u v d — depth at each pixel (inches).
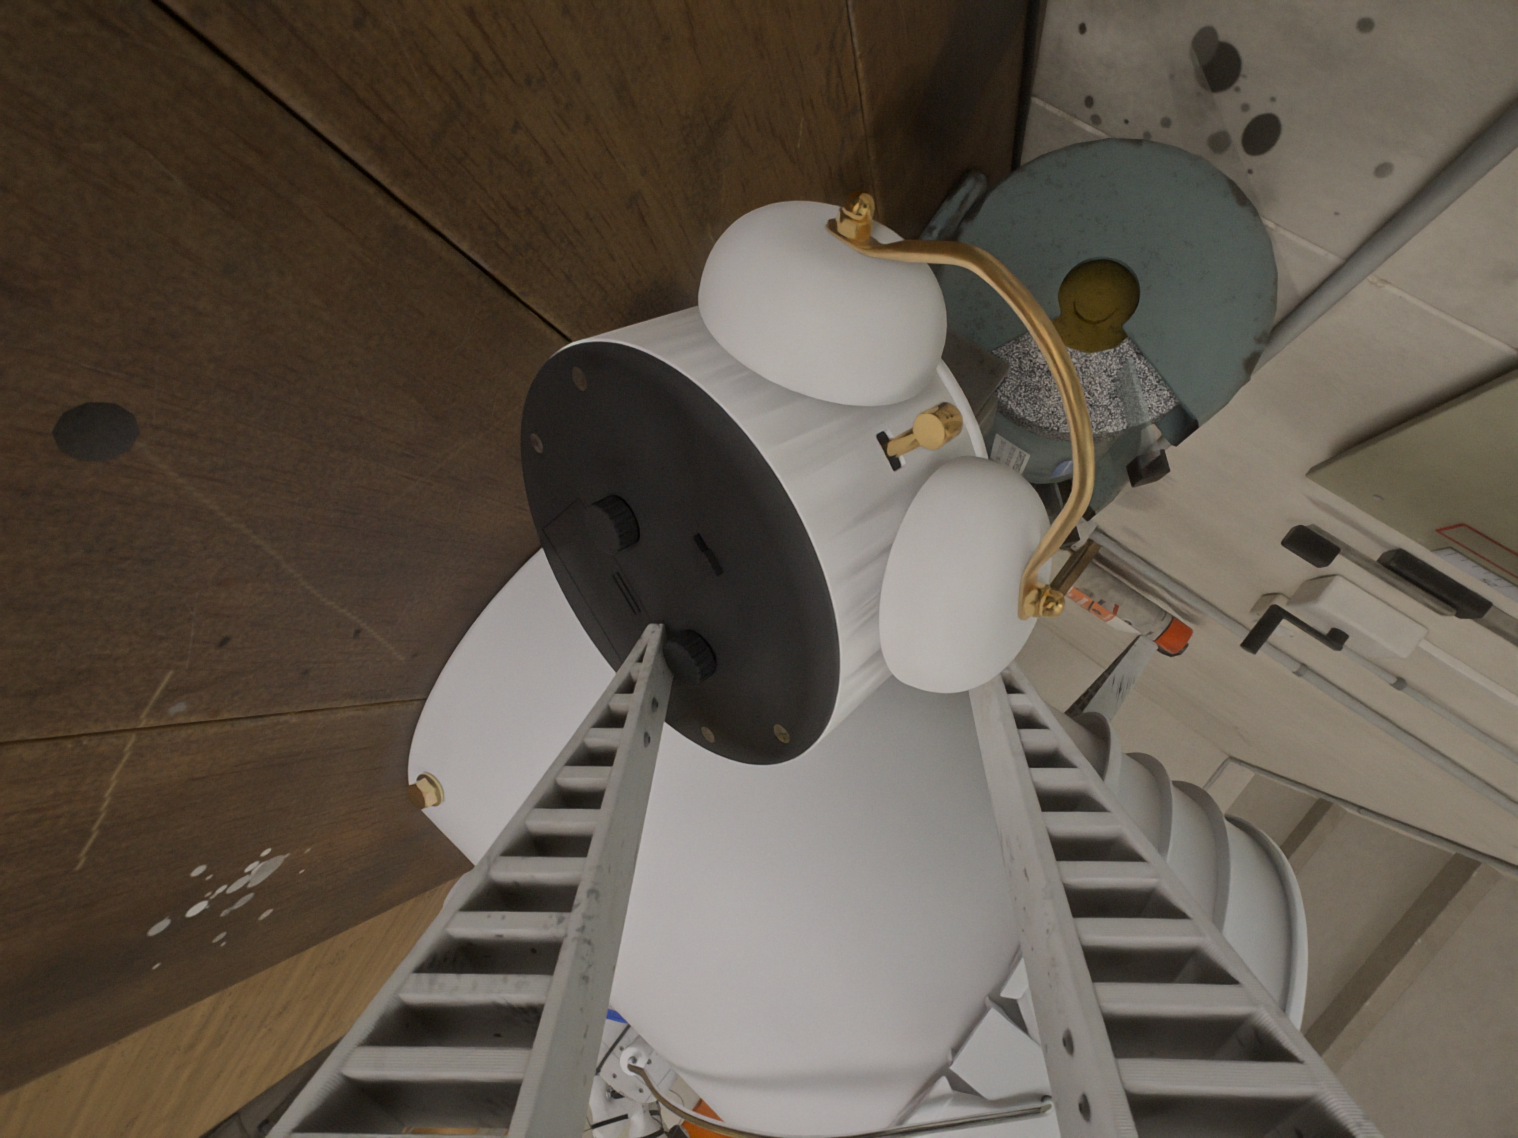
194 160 5.79
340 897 15.25
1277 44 15.08
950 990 10.72
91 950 10.16
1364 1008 74.05
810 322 4.89
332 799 12.80
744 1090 11.93
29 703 7.33
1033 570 5.49
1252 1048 4.29
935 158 17.59
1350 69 14.61
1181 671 85.71
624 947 12.33
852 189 15.08
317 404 7.94
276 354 7.24
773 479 5.18
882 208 16.83
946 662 5.51
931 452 6.30
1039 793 5.57
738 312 5.04
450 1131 128.17
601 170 9.25
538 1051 4.03
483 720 12.79
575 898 4.77
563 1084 4.22
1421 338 19.43
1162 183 15.75
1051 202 16.20
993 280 4.69
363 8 6.11
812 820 11.54
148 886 10.32
